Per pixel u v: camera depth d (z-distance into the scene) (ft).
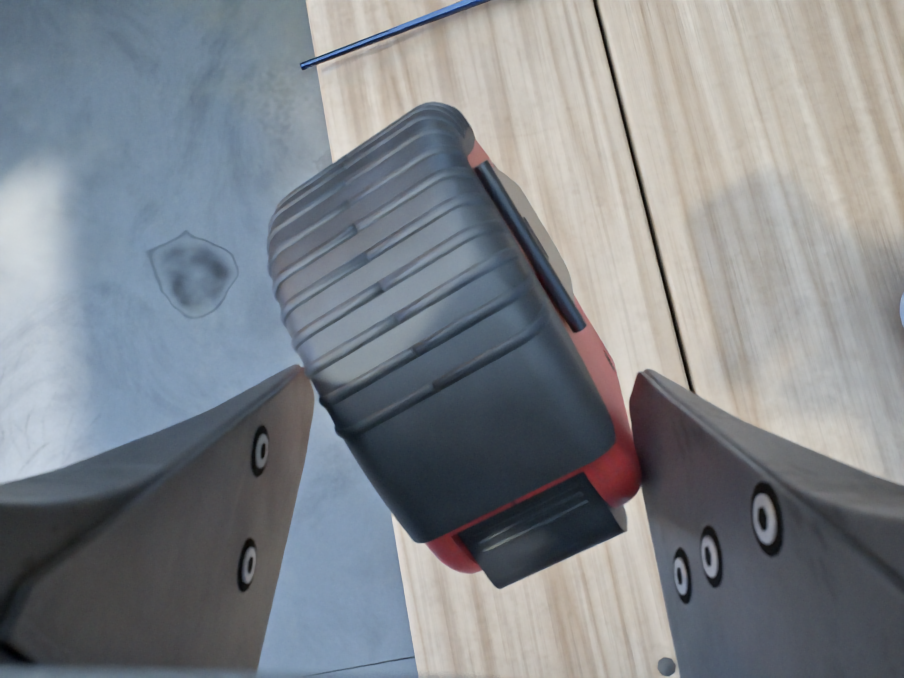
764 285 1.313
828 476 0.282
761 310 1.305
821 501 0.250
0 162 4.751
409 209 0.420
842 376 1.274
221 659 0.350
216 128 4.655
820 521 0.246
